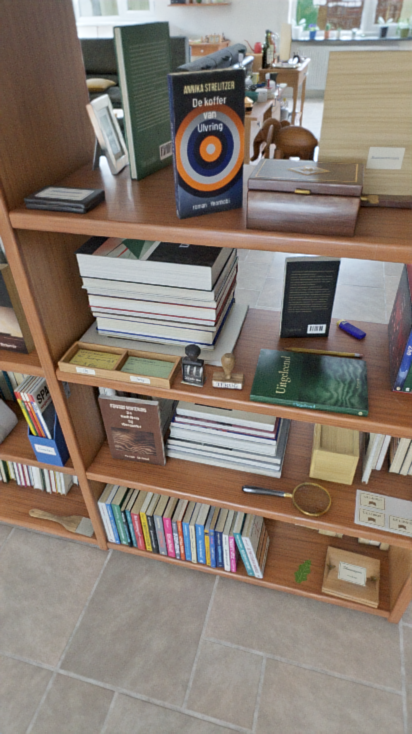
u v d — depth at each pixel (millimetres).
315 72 6849
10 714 1083
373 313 2377
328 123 681
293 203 624
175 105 603
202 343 954
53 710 1087
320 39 6570
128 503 1247
